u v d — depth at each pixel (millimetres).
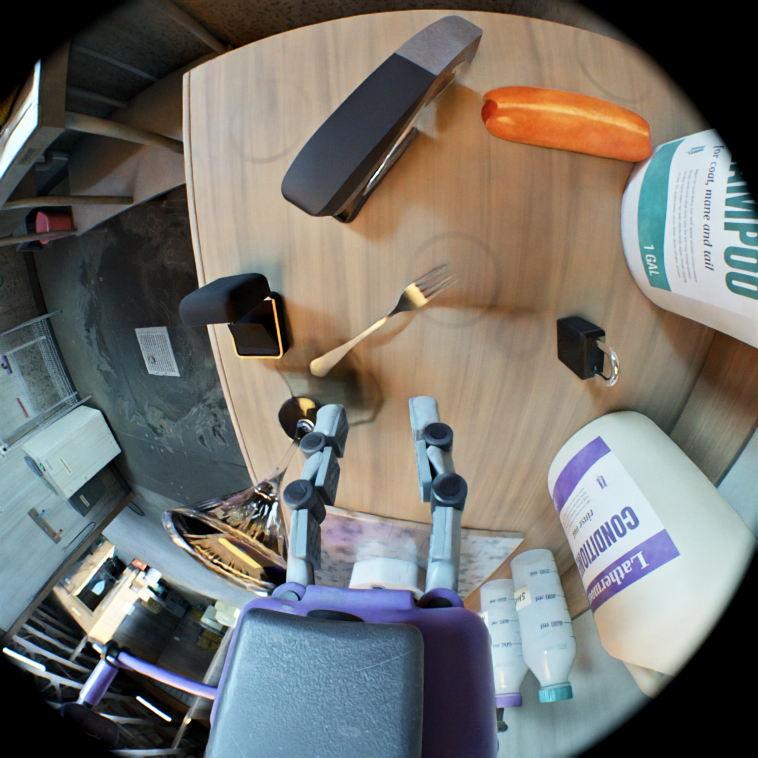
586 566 156
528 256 182
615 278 165
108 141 744
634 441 172
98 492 2117
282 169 191
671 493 115
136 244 1200
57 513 1743
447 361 239
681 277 99
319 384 280
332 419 125
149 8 263
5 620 824
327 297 237
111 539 5617
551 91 99
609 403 214
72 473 1664
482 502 310
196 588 4800
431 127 154
